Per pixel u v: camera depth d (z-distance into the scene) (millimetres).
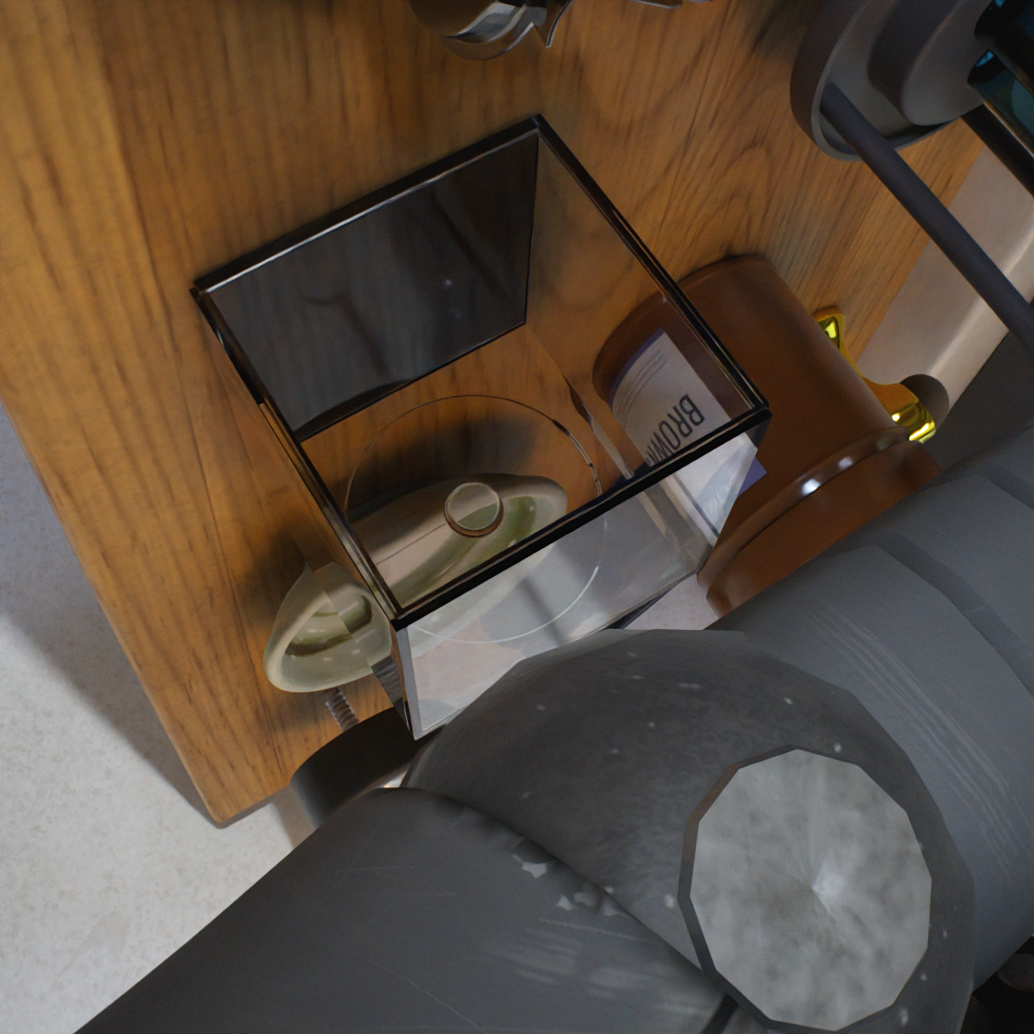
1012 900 65
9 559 638
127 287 229
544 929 52
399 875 55
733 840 56
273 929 55
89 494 280
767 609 70
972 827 63
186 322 248
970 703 66
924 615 68
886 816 59
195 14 185
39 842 582
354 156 235
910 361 489
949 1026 59
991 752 65
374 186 246
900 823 59
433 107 236
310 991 50
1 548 640
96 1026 54
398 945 52
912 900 57
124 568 317
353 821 61
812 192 359
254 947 54
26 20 168
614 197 301
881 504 333
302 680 390
